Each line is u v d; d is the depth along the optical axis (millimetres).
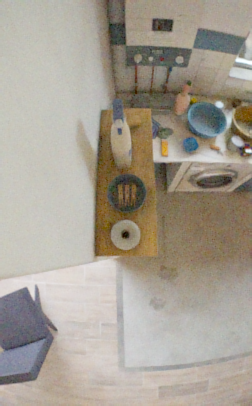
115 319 1924
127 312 1942
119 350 1847
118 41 1012
